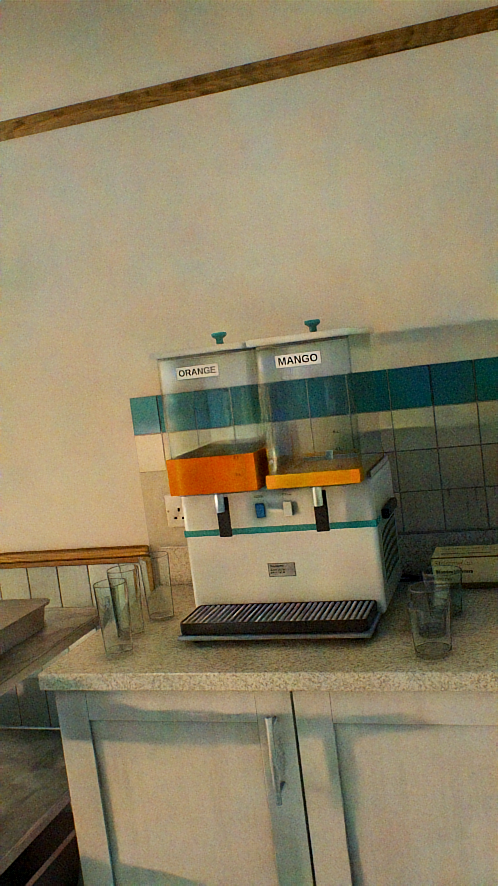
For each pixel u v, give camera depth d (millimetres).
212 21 2054
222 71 2041
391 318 2025
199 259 2144
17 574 2418
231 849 1670
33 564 2391
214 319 2153
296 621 1673
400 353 2029
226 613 1781
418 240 1983
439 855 1546
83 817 1752
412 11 1920
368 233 2014
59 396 2311
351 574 1760
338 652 1614
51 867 2028
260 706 1602
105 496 2311
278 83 2028
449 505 2040
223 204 2107
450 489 2036
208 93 2075
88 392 2284
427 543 2054
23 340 2320
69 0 2153
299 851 1619
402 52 1938
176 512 2215
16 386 2346
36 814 1910
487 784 1503
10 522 2410
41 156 2232
